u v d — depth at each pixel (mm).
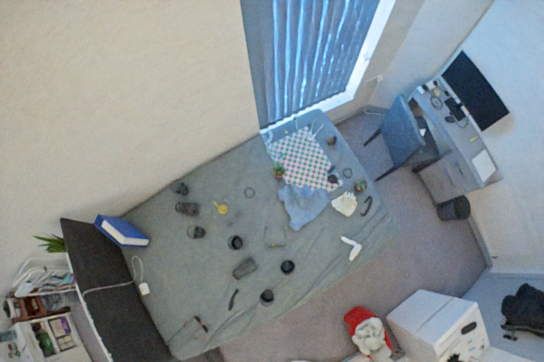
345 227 1494
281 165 1473
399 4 990
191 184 1555
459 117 1581
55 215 1009
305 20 965
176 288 1395
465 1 870
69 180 897
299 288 1408
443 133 1635
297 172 1579
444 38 1248
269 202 1529
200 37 728
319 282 1414
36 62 367
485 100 1248
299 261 1447
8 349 843
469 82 1306
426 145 1808
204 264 1436
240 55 928
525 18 630
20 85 371
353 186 1560
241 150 1614
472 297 1794
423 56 1500
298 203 1499
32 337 1103
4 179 541
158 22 570
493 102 1185
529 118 1011
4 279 970
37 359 1003
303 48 1166
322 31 1099
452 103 1613
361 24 1152
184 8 577
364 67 1589
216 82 1009
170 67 777
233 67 977
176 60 764
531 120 1000
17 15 205
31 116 488
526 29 675
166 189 1560
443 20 1099
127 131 930
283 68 1251
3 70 280
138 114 888
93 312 915
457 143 1535
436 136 2129
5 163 503
